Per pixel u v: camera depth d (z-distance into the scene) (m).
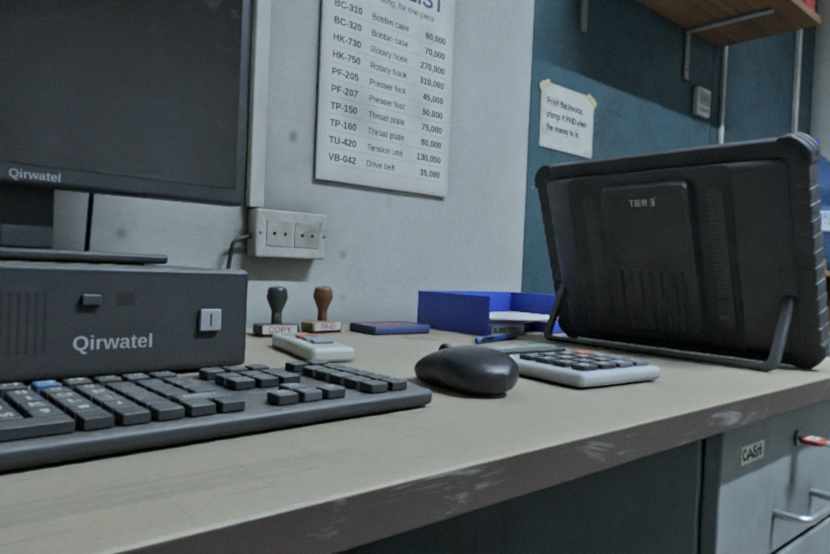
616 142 1.695
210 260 0.981
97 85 0.668
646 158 0.862
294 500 0.285
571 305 1.017
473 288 1.365
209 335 0.595
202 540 0.251
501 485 0.368
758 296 0.786
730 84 2.126
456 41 1.301
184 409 0.366
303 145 1.079
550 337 0.991
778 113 2.403
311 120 1.087
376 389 0.460
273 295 0.894
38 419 0.323
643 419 0.477
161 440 0.348
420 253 1.262
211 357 0.597
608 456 0.441
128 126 0.690
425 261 1.271
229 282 0.605
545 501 0.784
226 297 0.604
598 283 0.968
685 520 0.653
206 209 0.973
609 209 0.901
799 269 0.760
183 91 0.727
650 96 1.798
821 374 0.757
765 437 0.702
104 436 0.329
